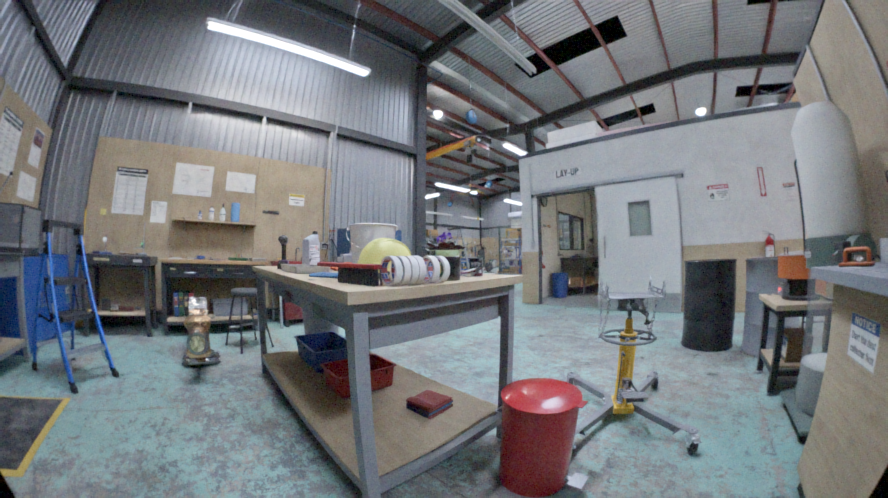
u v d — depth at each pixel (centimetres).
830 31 53.3
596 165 489.4
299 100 446.3
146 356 175.1
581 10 483.1
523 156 603.6
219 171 343.0
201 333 162.6
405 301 93.7
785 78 473.7
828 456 26.3
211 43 330.6
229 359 215.9
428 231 887.2
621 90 752.1
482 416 126.6
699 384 148.2
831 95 73.5
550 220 679.6
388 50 583.0
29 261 102.4
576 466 101.5
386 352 283.9
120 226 242.3
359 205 523.9
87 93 201.1
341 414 124.2
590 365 224.7
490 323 414.5
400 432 112.4
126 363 149.9
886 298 20.3
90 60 194.7
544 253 646.3
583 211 860.9
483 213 2414.9
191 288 307.3
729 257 318.5
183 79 307.2
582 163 509.4
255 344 269.5
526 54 666.9
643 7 458.5
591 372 209.4
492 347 300.0
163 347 205.8
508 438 97.2
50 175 171.9
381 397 146.7
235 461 92.6
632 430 119.9
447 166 1718.1
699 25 457.7
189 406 125.9
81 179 207.5
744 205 303.8
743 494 50.0
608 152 472.6
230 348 244.5
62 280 100.5
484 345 308.4
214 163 337.7
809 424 56.1
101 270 219.7
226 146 362.3
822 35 61.8
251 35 277.8
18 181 111.0
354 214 514.1
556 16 528.7
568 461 91.3
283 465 99.0
